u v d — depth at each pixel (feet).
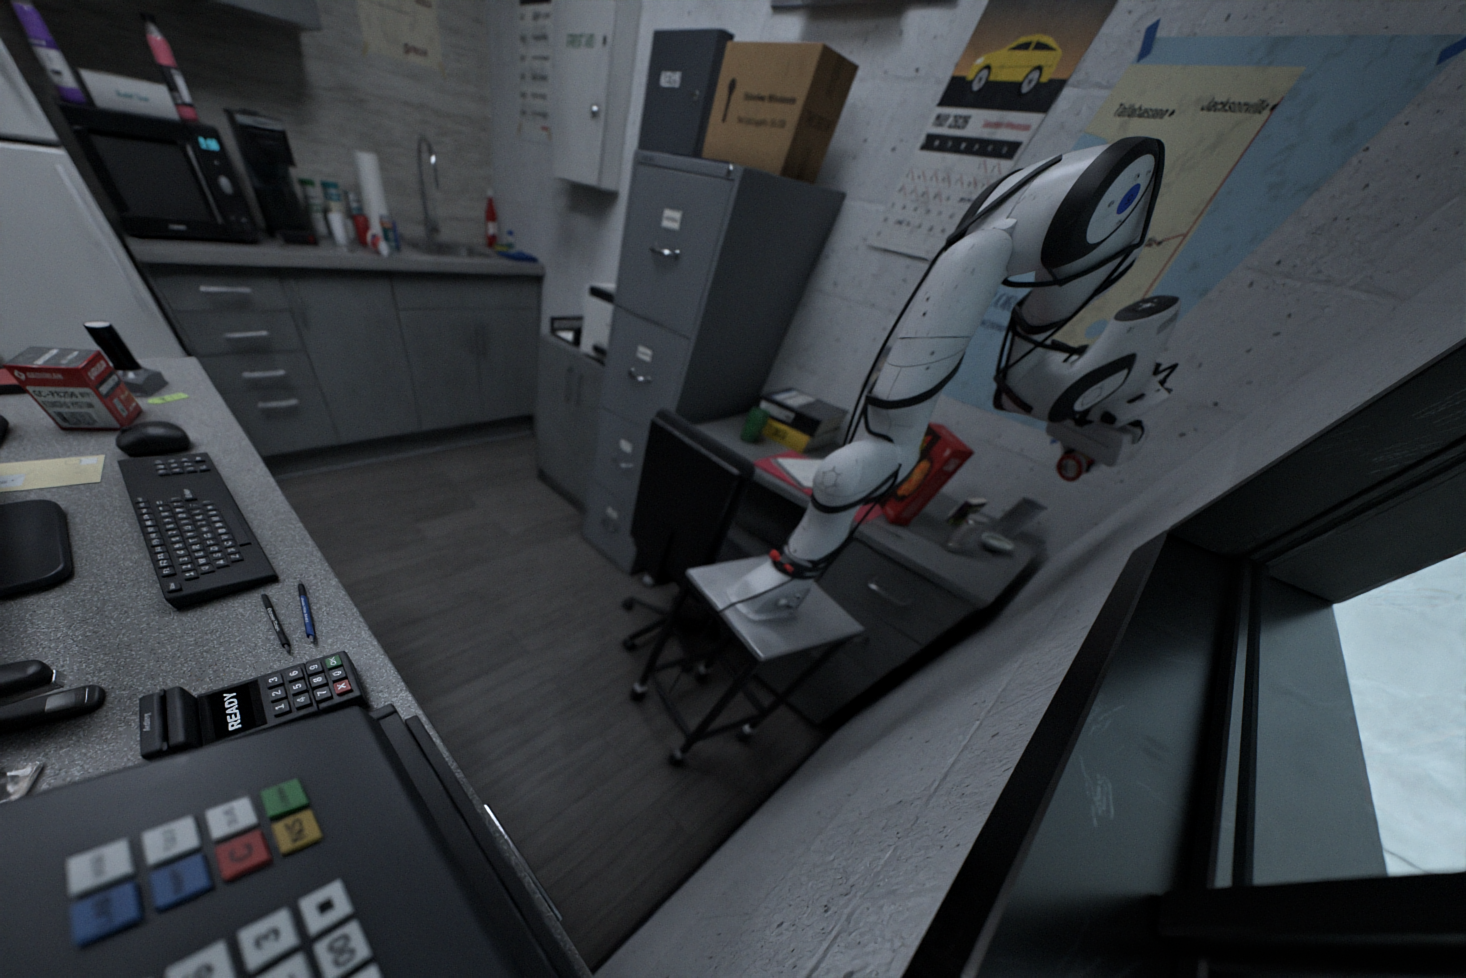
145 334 5.093
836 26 3.645
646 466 4.010
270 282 5.595
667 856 4.129
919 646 3.895
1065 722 1.168
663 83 4.610
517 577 6.537
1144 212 1.715
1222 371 3.006
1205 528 1.894
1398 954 0.566
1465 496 1.455
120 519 1.849
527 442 9.616
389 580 6.131
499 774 4.450
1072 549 3.699
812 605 3.410
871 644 4.246
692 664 5.622
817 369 4.933
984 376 3.916
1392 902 0.581
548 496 8.208
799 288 4.600
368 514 7.093
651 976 2.064
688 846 4.217
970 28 3.154
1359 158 2.395
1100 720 1.123
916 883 1.067
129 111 4.451
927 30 3.302
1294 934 0.634
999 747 1.385
